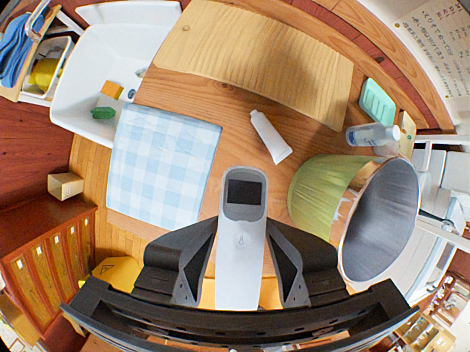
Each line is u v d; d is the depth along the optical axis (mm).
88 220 928
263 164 299
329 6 173
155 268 61
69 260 672
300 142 303
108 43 396
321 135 307
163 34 357
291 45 257
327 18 210
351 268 199
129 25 307
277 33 251
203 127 273
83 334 704
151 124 257
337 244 155
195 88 263
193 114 270
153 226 287
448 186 249
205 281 369
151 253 62
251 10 247
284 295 84
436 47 107
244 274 113
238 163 293
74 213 778
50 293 400
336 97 283
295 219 286
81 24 270
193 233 89
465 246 130
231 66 252
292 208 289
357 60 271
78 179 912
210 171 288
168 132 264
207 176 286
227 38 242
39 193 614
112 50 449
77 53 296
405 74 217
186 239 79
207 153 280
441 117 230
